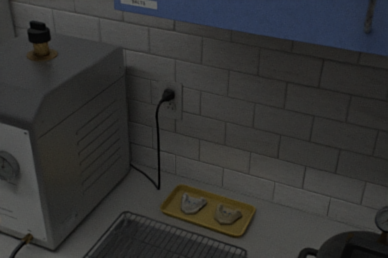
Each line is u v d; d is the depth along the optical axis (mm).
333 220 1349
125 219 1290
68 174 1187
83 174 1243
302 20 802
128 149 1445
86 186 1275
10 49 1235
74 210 1248
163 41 1307
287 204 1393
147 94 1410
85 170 1248
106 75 1244
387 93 1135
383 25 757
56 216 1181
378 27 761
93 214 1345
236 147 1372
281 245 1263
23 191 1143
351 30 779
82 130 1194
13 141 1074
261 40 1195
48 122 1071
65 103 1112
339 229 1319
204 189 1447
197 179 1479
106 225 1309
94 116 1235
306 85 1204
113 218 1333
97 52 1236
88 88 1183
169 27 1280
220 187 1453
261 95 1265
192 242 1246
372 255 992
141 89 1410
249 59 1231
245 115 1312
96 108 1235
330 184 1306
